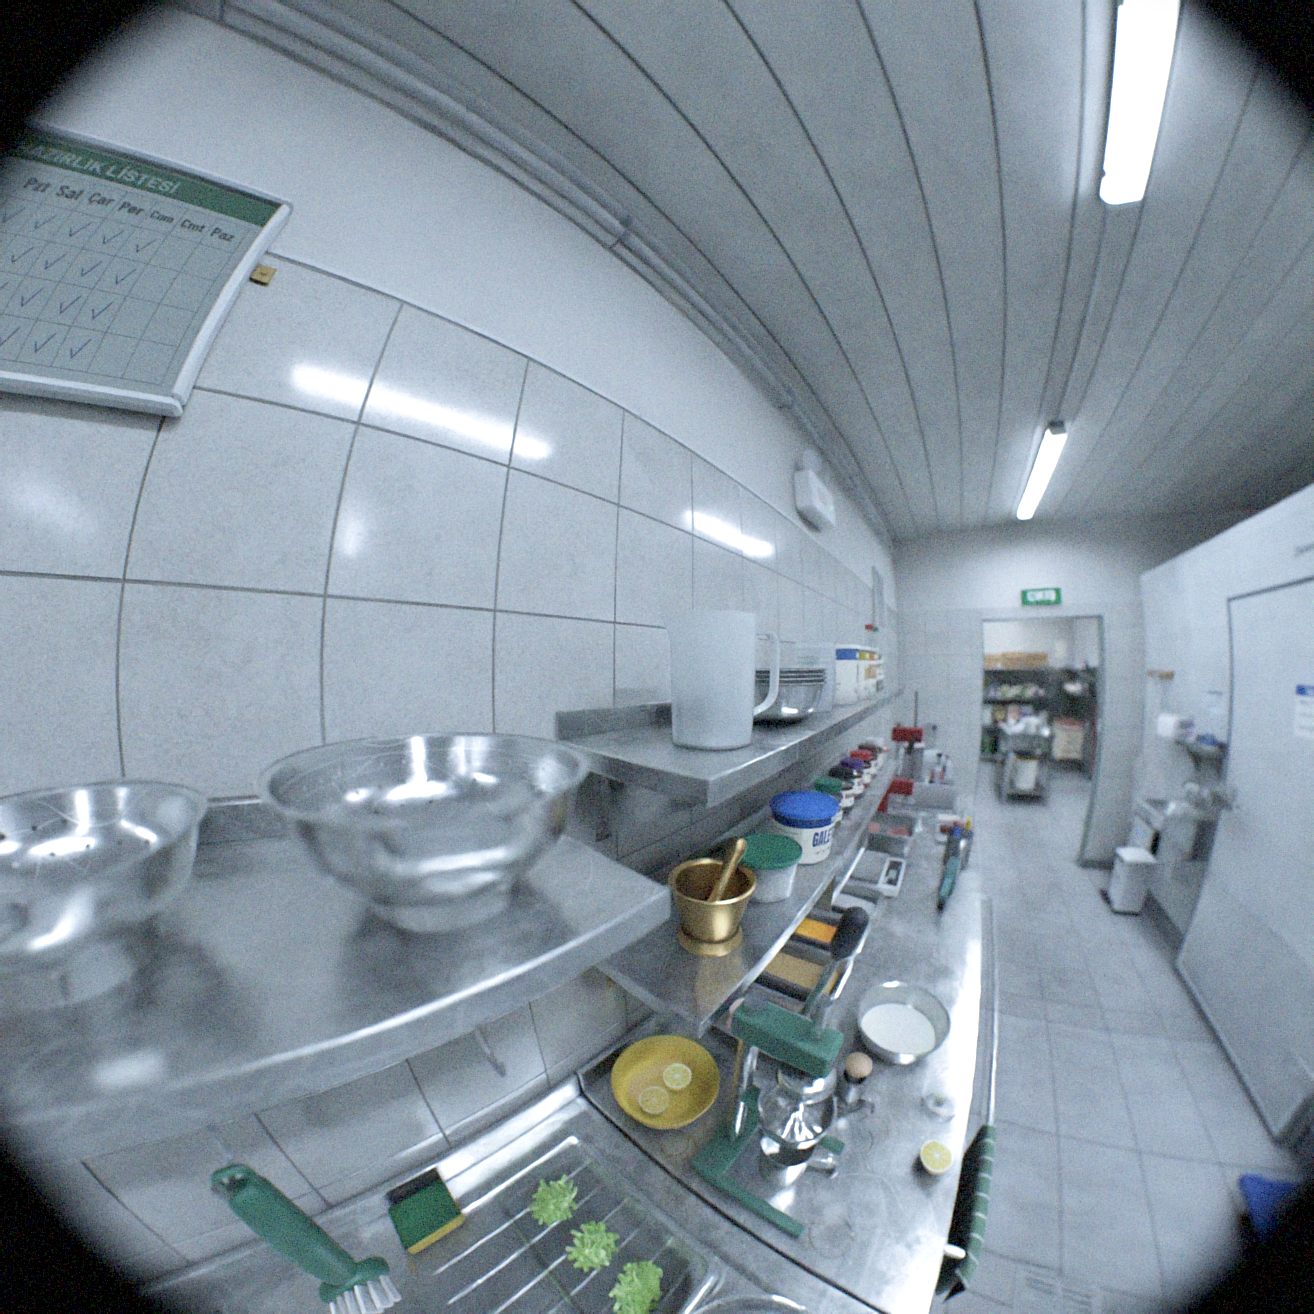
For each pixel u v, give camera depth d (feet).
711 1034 1.909
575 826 1.689
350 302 0.826
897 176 1.367
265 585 0.783
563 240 1.538
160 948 0.238
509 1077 1.178
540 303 1.487
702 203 1.876
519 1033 1.283
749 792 2.979
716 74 0.869
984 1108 1.906
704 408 2.624
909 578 9.782
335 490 0.934
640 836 2.019
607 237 1.803
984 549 8.299
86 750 0.343
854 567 5.943
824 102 0.961
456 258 1.102
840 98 0.912
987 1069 2.394
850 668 2.925
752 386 3.327
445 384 1.191
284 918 0.460
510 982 0.499
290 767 0.602
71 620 0.324
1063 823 8.315
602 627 1.865
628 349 1.996
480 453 1.348
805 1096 0.844
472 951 0.542
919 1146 0.844
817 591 4.322
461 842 0.496
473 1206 0.609
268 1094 0.167
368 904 0.599
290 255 0.595
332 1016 0.304
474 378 1.284
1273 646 1.671
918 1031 1.572
